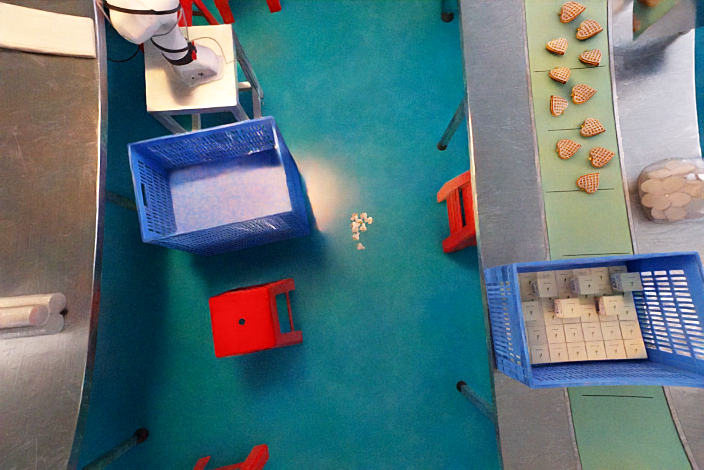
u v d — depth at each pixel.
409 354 2.187
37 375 1.435
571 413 1.416
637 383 1.159
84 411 1.441
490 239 1.502
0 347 1.450
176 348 2.193
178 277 2.249
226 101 1.759
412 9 2.490
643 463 1.395
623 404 1.419
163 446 2.122
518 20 1.632
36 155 1.549
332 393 2.157
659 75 1.594
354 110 2.395
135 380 2.169
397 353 2.187
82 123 1.568
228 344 1.749
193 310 2.222
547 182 1.535
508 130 1.565
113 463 2.114
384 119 2.387
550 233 1.506
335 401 2.151
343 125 2.381
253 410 2.146
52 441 1.406
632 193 1.528
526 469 1.387
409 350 2.190
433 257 2.265
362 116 2.389
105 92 1.619
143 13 1.401
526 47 1.615
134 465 2.111
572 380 1.188
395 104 2.400
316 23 2.477
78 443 1.427
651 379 1.183
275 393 2.158
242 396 2.156
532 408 1.415
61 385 1.429
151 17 1.422
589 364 1.409
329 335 2.201
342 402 2.151
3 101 1.576
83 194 1.528
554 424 1.408
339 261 2.261
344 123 2.383
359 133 2.374
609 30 1.621
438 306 2.224
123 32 1.411
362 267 2.256
